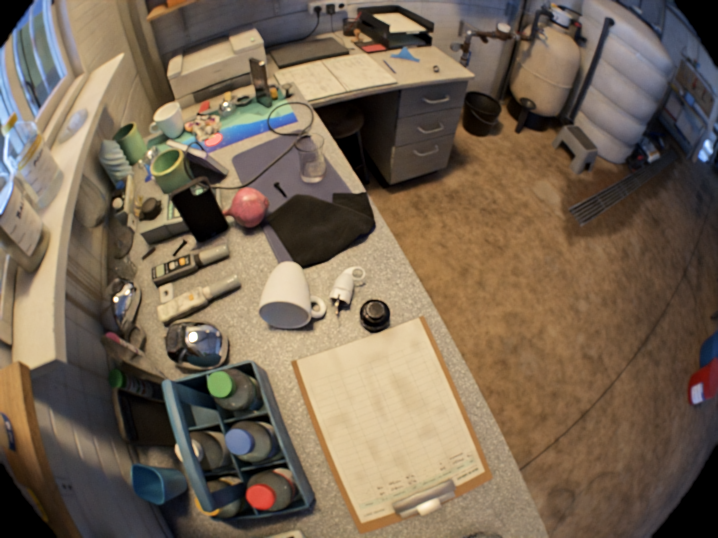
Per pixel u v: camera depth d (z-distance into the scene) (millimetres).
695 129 2196
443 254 1651
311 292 571
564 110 2212
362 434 449
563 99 1879
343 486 405
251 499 284
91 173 591
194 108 1119
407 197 1831
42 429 191
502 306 1507
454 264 1623
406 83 1170
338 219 625
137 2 776
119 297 494
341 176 703
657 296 1486
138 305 549
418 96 1283
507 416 1234
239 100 867
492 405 1267
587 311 1471
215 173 716
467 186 1884
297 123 800
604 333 1398
